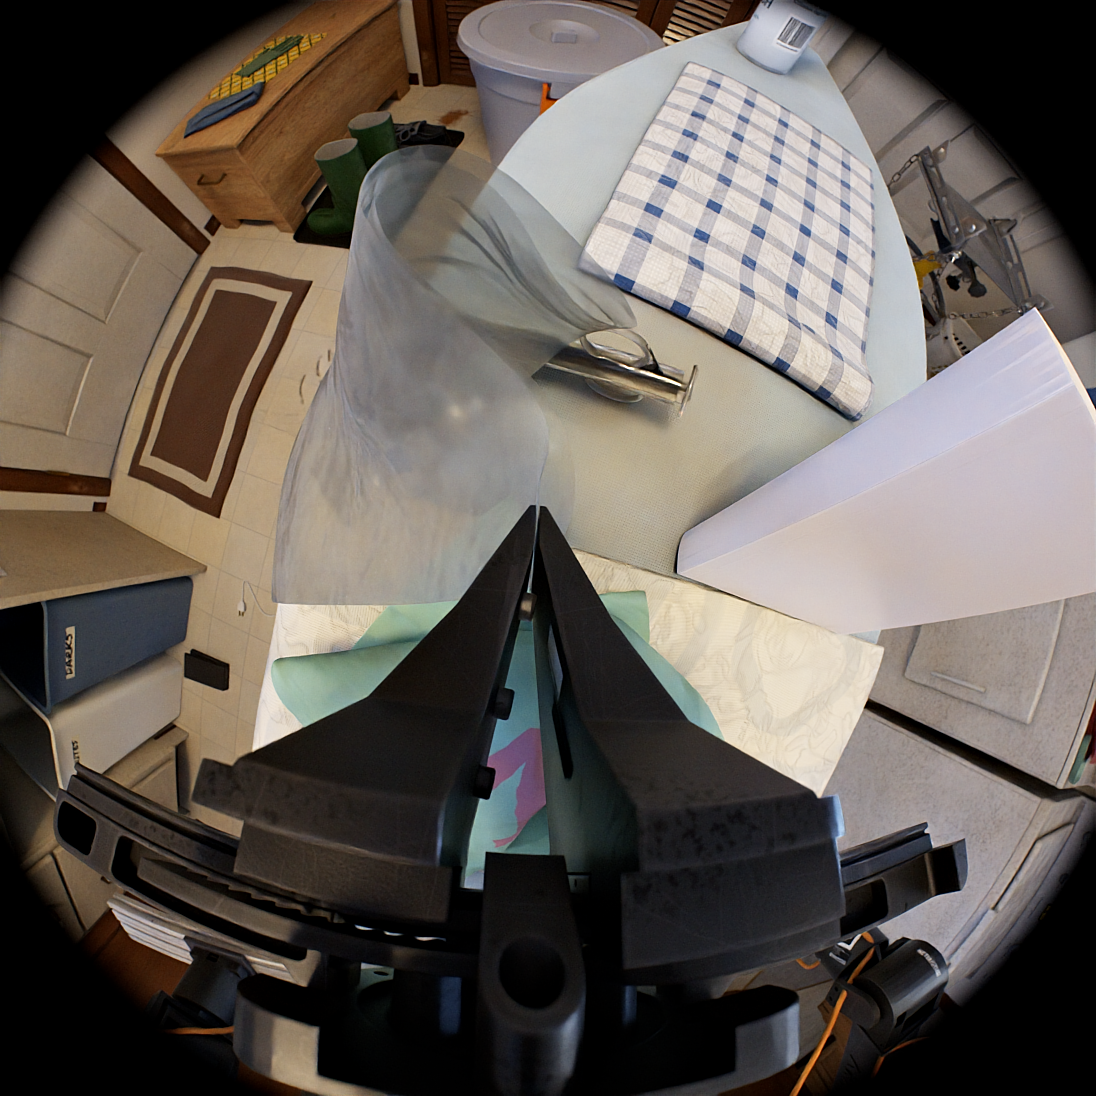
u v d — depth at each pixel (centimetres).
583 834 5.2
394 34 63.8
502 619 6.8
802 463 12.9
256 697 105.8
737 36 20.0
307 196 95.5
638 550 22.1
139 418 94.6
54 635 47.1
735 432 22.3
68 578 51.5
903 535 10.6
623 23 50.9
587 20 50.3
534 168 19.9
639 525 22.0
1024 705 51.5
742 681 23.2
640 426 21.7
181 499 98.2
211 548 101.5
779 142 20.8
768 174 20.9
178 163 54.6
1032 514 6.6
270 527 103.5
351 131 64.5
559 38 52.0
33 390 51.8
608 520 21.8
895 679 96.7
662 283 20.0
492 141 84.5
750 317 20.2
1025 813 40.1
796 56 17.8
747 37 17.9
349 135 86.7
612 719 5.6
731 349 22.0
